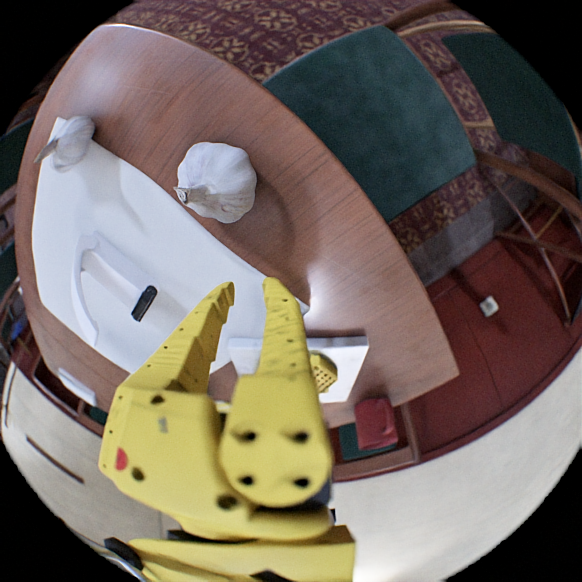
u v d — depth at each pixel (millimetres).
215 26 343
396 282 224
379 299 239
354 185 164
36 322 309
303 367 62
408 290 231
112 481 1168
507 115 142
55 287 227
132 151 132
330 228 188
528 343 556
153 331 278
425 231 974
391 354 309
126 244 191
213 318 92
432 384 399
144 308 205
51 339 350
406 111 302
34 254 179
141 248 195
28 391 828
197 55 85
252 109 124
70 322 283
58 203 143
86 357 369
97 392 550
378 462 658
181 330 80
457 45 86
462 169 362
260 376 51
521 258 749
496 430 480
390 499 602
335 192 167
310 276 220
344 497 745
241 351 269
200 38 381
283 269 215
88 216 164
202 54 86
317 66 258
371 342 288
